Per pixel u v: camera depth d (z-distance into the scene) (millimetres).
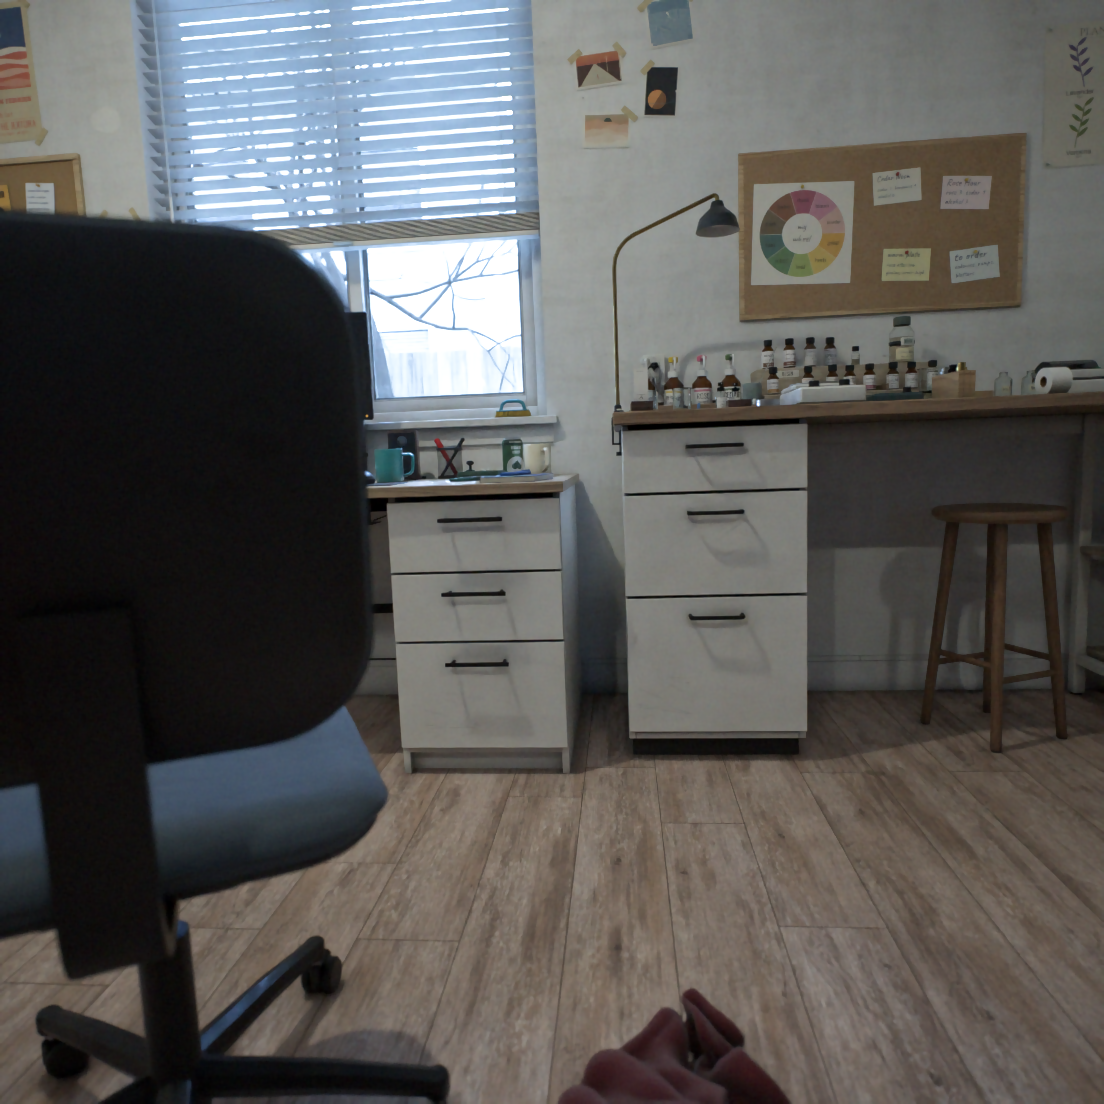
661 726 1967
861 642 2500
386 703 2558
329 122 2512
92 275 519
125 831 563
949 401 1788
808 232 2355
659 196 2393
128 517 552
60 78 2517
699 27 2326
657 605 1931
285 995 1165
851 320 2386
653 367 2429
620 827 1650
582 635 2580
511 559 1868
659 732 1990
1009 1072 974
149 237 536
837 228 2346
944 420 2333
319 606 622
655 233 2407
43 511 531
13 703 547
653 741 2035
